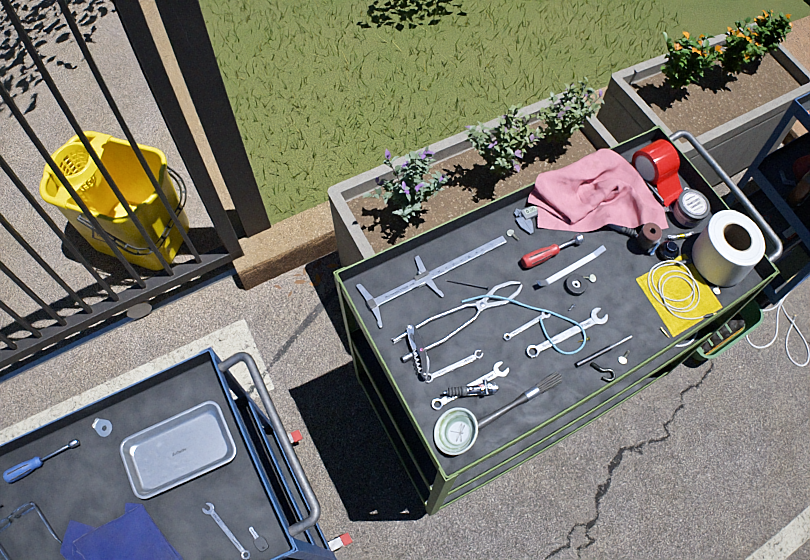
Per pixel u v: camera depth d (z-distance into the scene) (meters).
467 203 1.949
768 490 1.881
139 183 2.328
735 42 2.040
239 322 2.235
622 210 1.444
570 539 1.847
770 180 1.964
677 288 1.365
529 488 1.935
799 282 1.947
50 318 2.242
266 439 1.529
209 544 1.124
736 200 2.486
